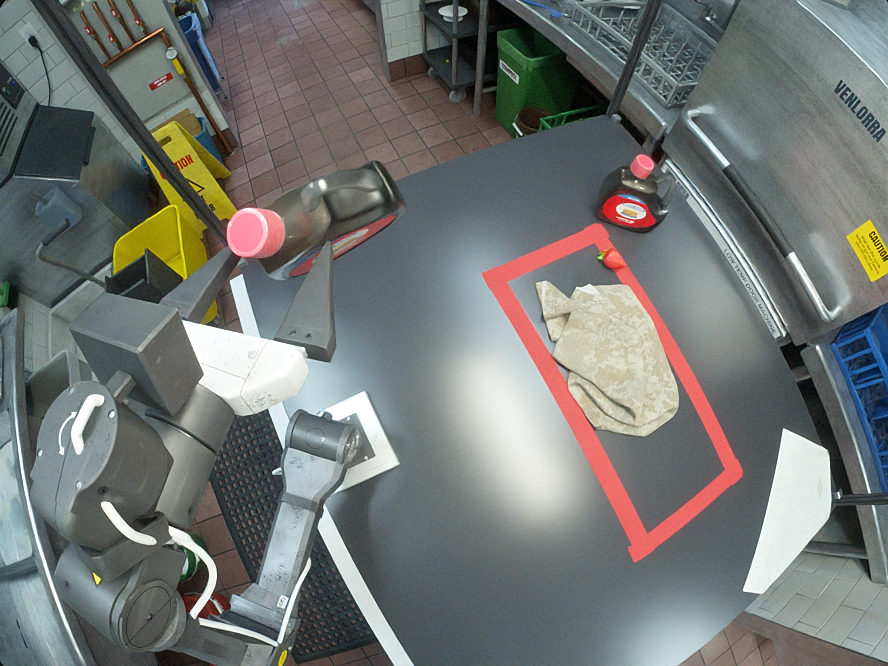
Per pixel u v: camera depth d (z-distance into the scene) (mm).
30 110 885
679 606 523
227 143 1891
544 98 1709
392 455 608
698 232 757
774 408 632
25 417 632
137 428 147
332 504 596
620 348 651
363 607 543
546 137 830
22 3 547
